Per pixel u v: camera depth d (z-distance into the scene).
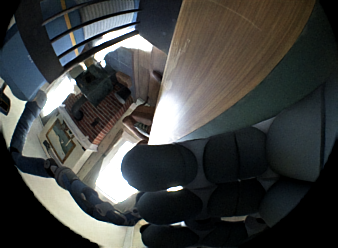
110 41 0.346
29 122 0.189
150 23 0.377
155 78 1.293
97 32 0.520
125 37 0.391
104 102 1.989
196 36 0.056
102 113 1.844
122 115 2.228
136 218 0.099
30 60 0.173
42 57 0.134
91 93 1.475
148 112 1.347
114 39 0.358
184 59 0.071
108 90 1.890
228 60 0.055
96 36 0.280
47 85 1.885
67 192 0.534
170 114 0.138
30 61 0.175
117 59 1.541
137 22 0.383
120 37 0.374
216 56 0.058
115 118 1.967
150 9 0.331
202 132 0.128
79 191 0.091
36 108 0.266
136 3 0.536
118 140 1.791
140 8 0.334
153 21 0.365
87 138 1.432
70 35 0.334
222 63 0.059
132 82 1.780
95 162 1.449
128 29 0.726
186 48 0.065
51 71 0.183
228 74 0.061
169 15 0.320
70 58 0.431
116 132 1.971
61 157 0.993
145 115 1.288
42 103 0.327
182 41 0.063
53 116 1.375
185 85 0.088
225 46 0.051
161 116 0.159
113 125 2.019
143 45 1.093
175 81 0.091
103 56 1.734
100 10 0.410
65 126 1.309
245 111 0.070
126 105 2.176
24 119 0.153
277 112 0.052
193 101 0.097
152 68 1.280
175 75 0.086
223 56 0.056
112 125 1.988
